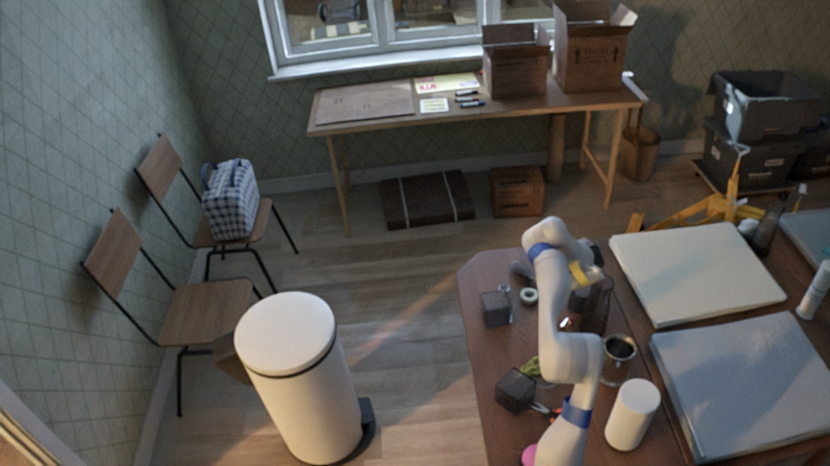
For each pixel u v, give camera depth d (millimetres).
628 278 1664
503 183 3046
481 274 1759
